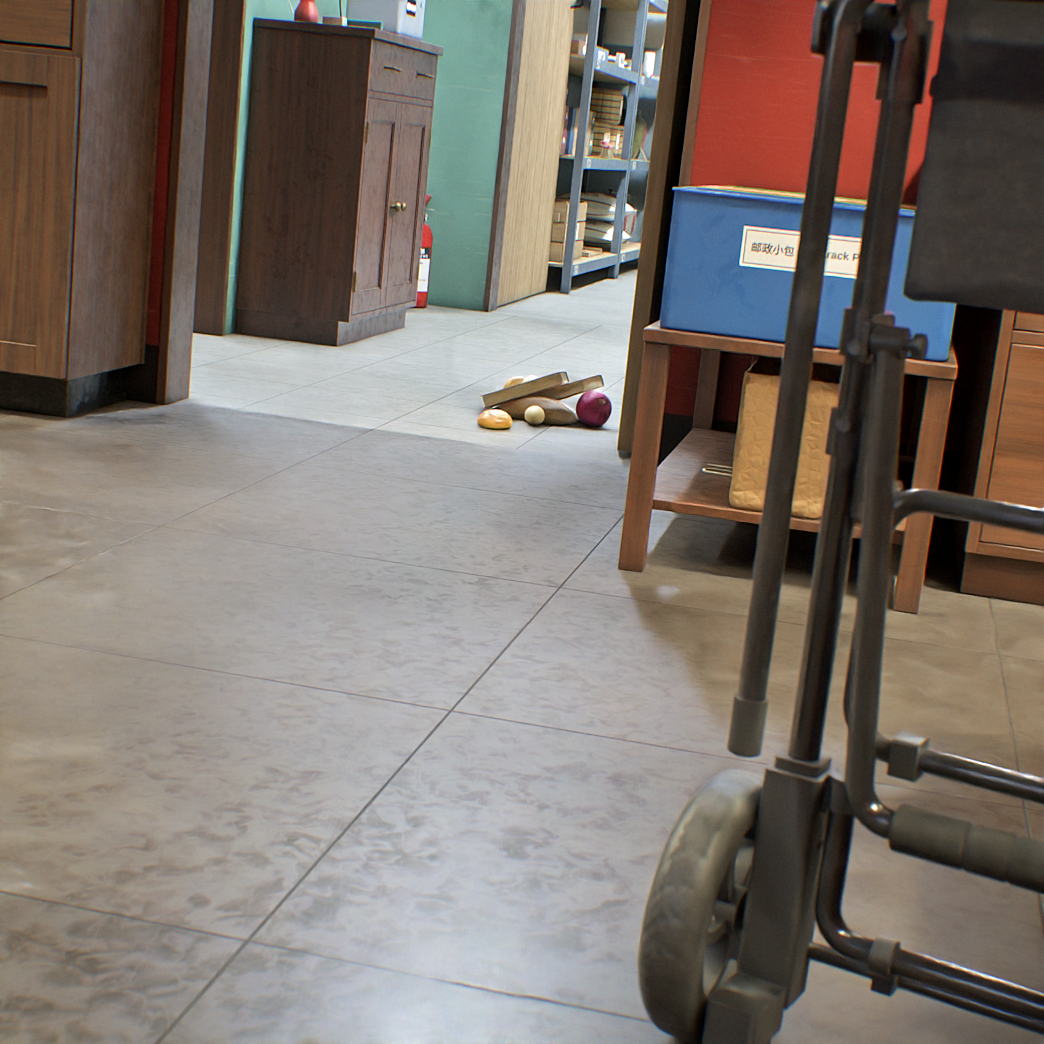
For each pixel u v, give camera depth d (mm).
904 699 2111
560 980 1312
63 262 3240
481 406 4053
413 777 1692
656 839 1601
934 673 2236
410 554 2576
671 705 1995
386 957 1320
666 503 2618
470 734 1830
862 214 2450
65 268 3242
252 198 4822
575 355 5224
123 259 3464
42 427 3254
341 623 2185
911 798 1776
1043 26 1048
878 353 1089
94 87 3240
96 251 3344
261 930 1343
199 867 1442
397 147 5039
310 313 4847
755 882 1201
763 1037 1178
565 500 3082
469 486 3118
